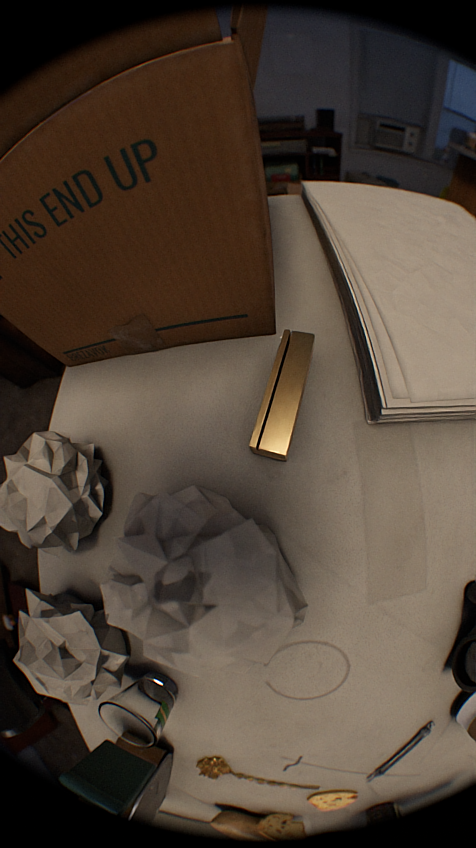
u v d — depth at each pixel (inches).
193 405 7.71
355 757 2.36
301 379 6.43
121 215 3.50
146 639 2.94
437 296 6.69
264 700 4.09
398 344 6.13
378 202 9.96
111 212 3.35
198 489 5.22
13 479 4.12
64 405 8.61
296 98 31.95
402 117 31.01
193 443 7.26
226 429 7.29
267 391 6.42
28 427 45.82
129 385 8.38
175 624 3.06
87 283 5.13
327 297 8.76
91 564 6.15
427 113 24.95
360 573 5.40
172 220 3.92
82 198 2.77
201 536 3.95
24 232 2.87
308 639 4.86
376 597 5.06
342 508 6.10
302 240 10.54
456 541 5.19
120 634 4.94
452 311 6.40
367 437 6.69
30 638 2.79
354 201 10.02
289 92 29.63
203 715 3.87
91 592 5.77
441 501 5.70
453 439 6.26
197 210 3.78
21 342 35.35
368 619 4.85
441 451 6.21
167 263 5.08
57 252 3.84
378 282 7.11
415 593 4.89
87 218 3.29
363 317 6.62
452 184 26.14
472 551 4.95
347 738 2.96
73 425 8.15
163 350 8.74
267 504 6.39
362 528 5.83
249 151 2.58
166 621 3.13
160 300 6.31
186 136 2.13
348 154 53.21
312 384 7.47
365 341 6.57
